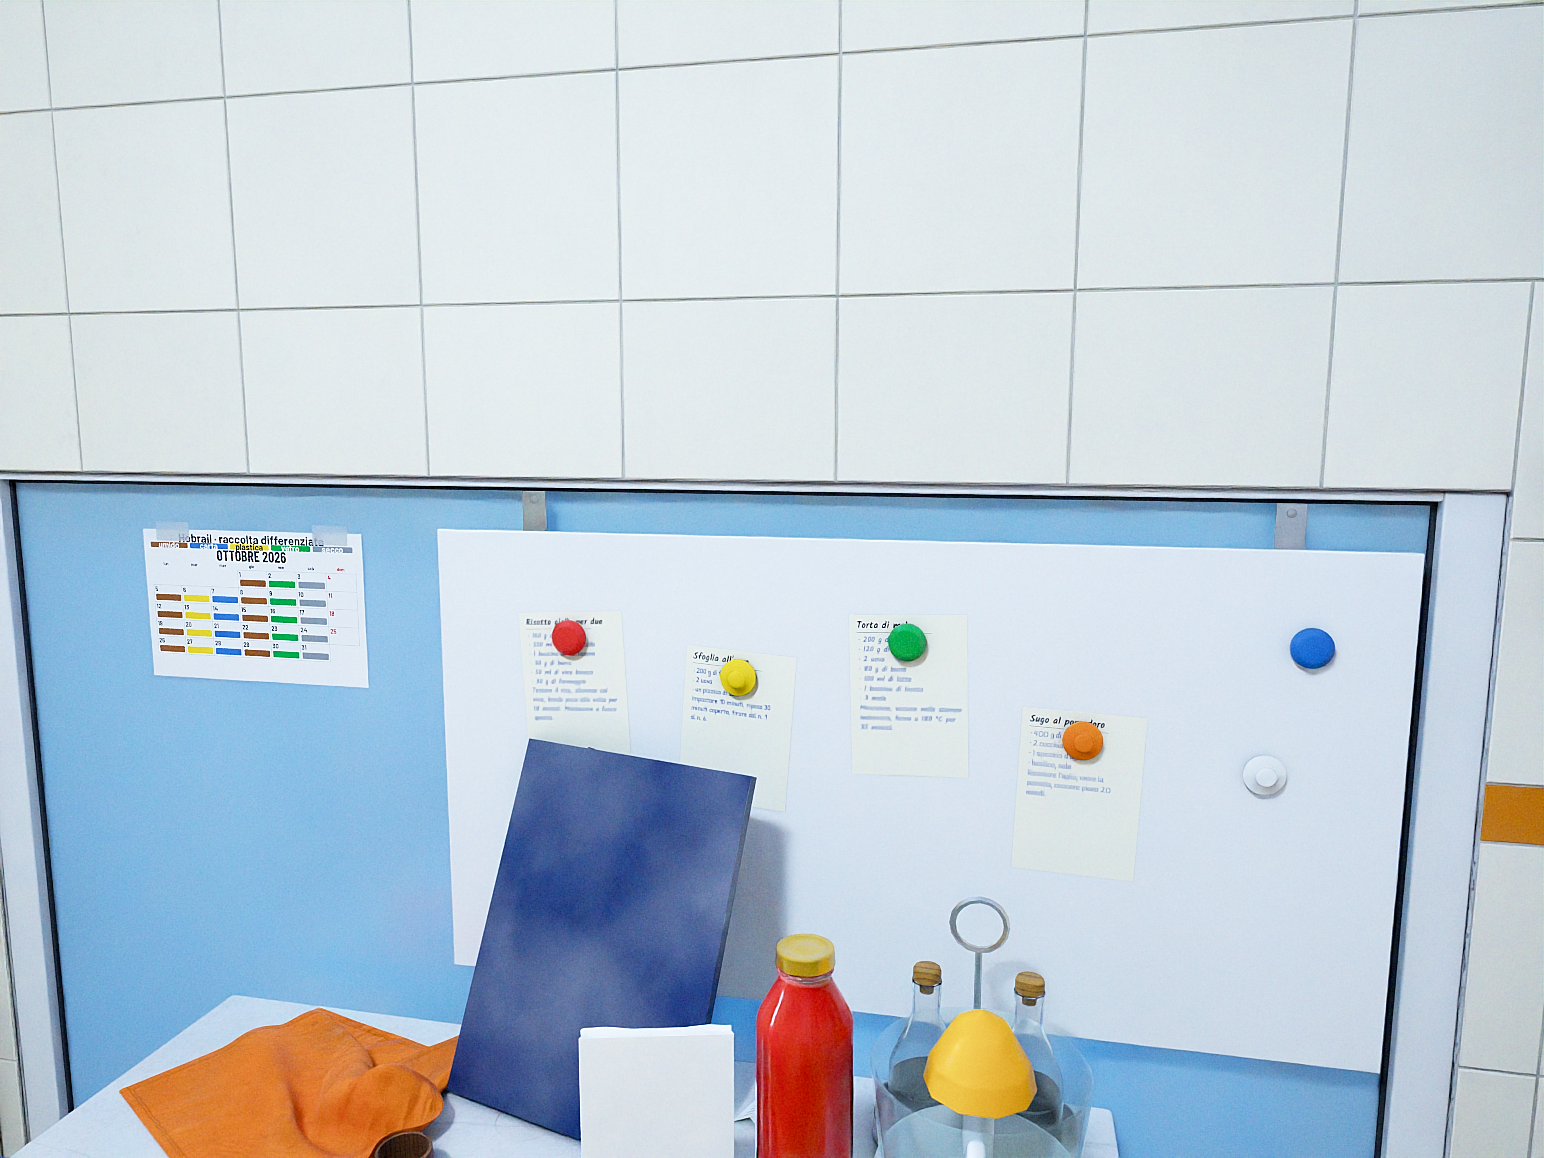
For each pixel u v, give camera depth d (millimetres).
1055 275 892
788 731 989
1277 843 910
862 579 956
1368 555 865
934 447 932
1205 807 919
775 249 938
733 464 972
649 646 1008
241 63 1022
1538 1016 888
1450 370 839
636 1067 761
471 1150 892
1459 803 886
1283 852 910
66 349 1106
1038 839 953
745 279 947
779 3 910
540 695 1038
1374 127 828
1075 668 927
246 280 1051
